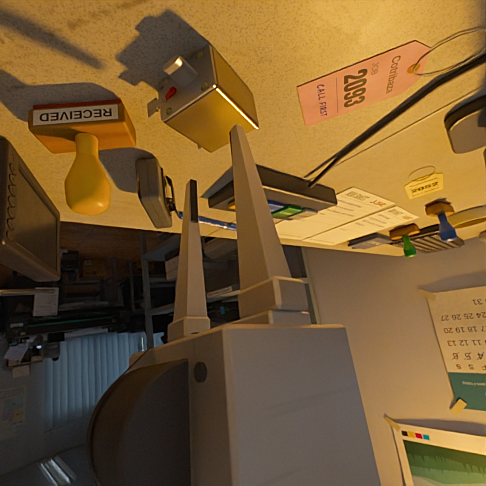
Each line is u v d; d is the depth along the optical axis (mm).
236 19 154
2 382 4668
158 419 86
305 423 88
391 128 277
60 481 3656
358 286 1347
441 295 1103
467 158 370
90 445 104
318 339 105
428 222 682
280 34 167
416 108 253
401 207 532
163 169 284
